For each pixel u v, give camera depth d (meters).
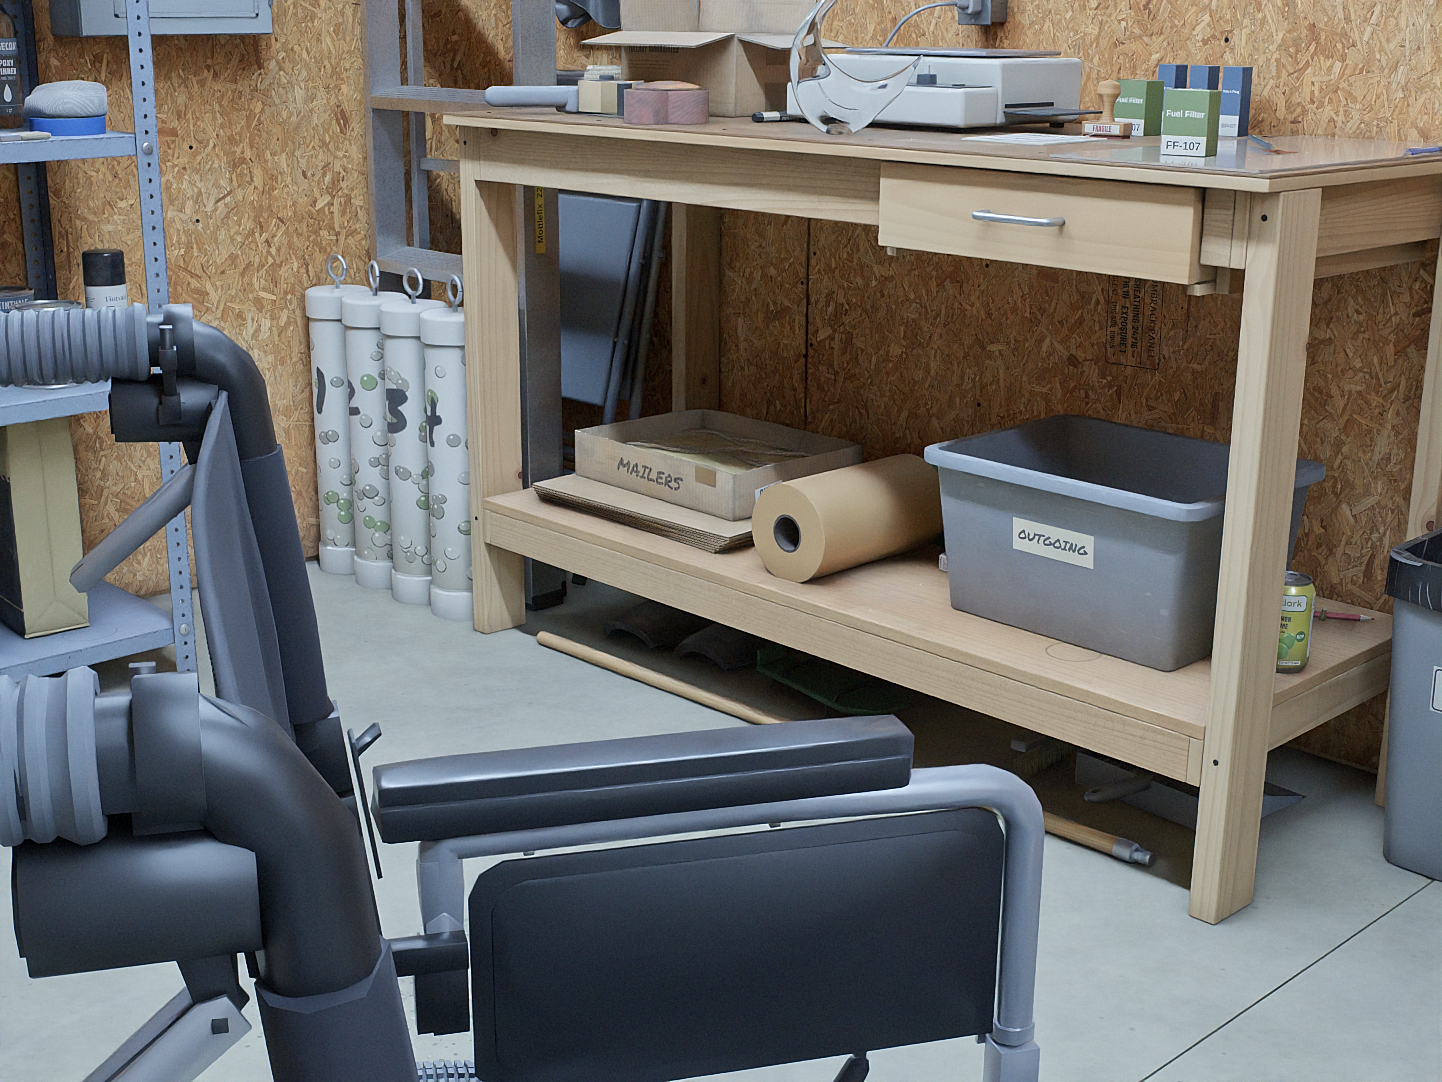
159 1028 0.372
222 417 0.738
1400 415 2.511
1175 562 2.280
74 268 3.169
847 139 2.404
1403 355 2.491
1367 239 2.195
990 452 2.611
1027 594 2.473
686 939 0.949
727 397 3.490
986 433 2.616
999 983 1.010
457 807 0.891
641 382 3.487
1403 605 2.265
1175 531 2.266
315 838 0.353
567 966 0.935
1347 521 2.600
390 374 3.286
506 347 3.121
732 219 3.388
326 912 0.356
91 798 0.334
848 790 0.947
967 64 2.581
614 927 0.936
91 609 3.031
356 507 3.458
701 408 3.474
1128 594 2.347
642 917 0.939
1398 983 2.078
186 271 3.318
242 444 0.784
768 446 3.142
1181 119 2.127
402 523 3.355
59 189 3.121
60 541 2.876
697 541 2.863
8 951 2.130
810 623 2.621
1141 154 2.151
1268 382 2.024
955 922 0.991
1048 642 2.451
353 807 0.845
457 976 0.902
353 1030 0.359
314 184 3.463
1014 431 2.644
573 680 3.010
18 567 2.849
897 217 2.337
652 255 3.448
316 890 0.354
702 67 2.887
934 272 3.064
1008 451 2.640
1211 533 2.303
